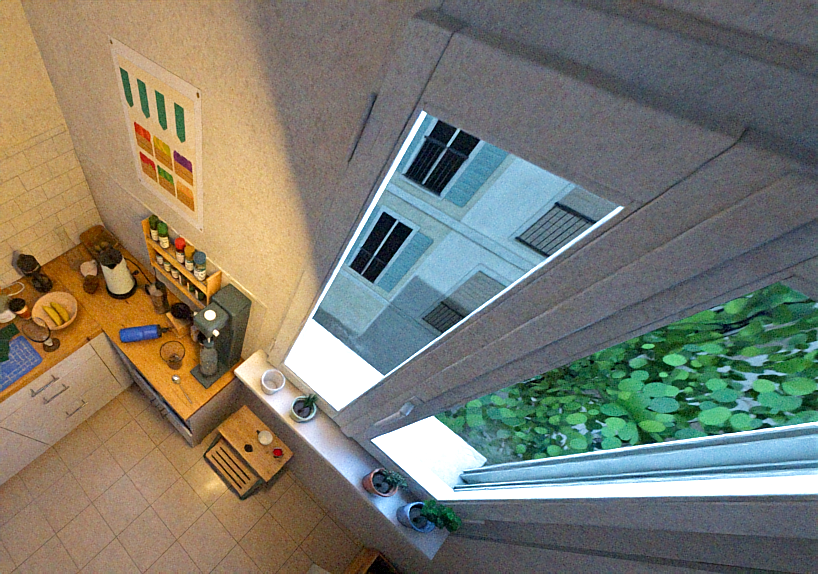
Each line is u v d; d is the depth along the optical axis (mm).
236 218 887
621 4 286
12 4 1006
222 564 1921
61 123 1327
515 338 483
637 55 293
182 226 1146
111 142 1148
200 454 2194
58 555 1937
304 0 458
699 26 267
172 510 2045
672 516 485
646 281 345
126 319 1580
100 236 1792
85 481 2116
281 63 536
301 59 510
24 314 1513
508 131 359
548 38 323
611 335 404
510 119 352
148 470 2147
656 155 297
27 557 1931
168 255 1260
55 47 1030
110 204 1522
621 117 298
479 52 339
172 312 1454
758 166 264
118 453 2194
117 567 1912
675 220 312
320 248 673
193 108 747
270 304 1034
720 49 265
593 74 307
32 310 1526
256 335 1234
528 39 333
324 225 629
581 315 406
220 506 2056
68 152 1416
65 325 1514
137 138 1003
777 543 444
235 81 622
